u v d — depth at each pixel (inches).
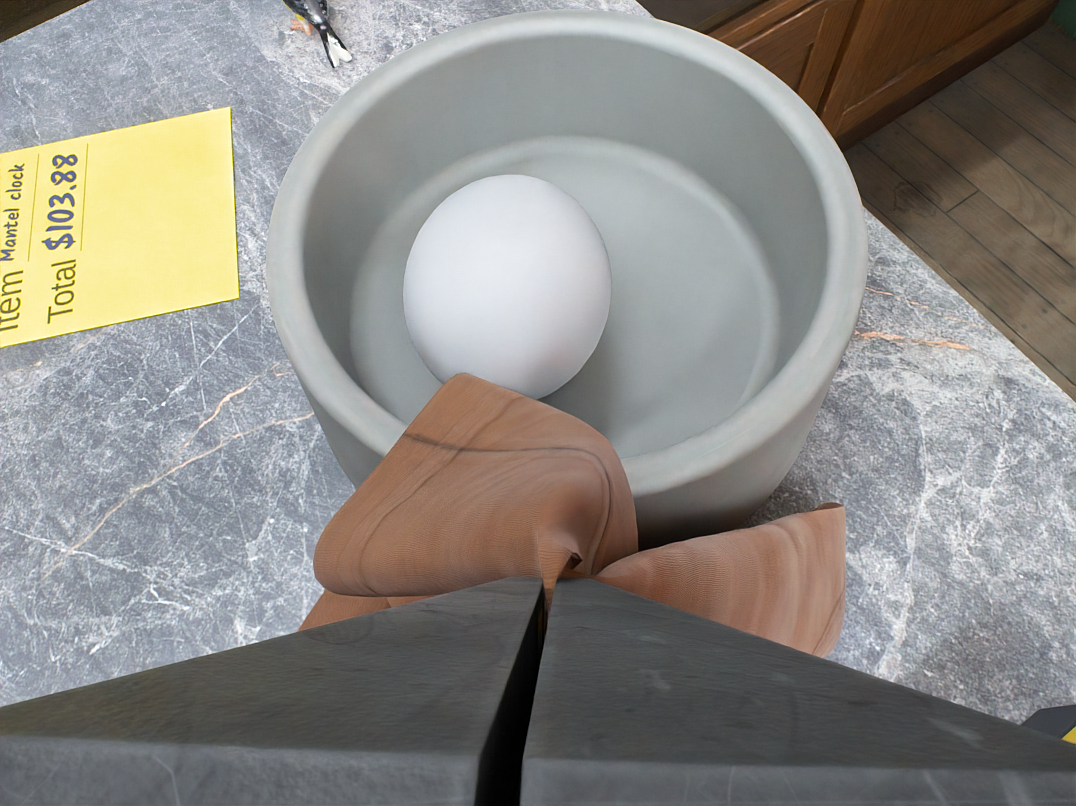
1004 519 10.04
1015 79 57.19
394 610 3.04
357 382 10.18
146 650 10.01
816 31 39.71
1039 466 10.31
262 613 10.13
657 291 10.99
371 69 14.18
